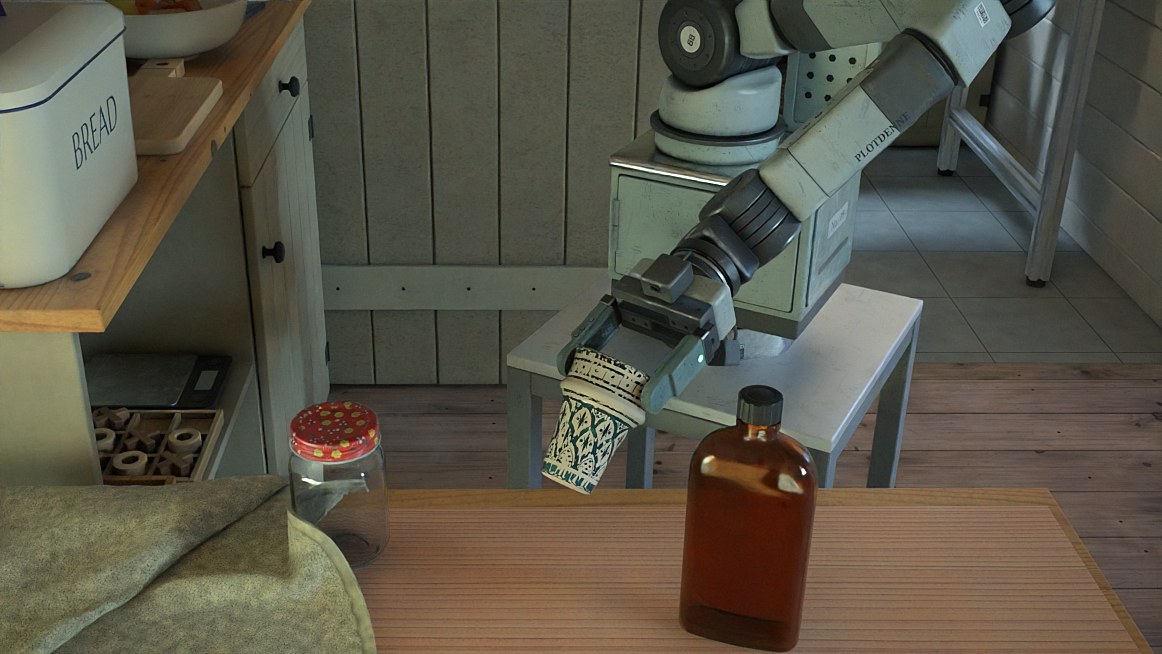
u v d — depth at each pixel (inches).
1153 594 88.95
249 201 75.64
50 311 46.18
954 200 155.69
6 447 49.30
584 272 107.85
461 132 102.87
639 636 39.75
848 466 102.86
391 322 110.19
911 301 68.91
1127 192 132.65
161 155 60.81
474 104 101.89
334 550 40.59
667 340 45.16
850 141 46.16
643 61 100.76
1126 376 116.82
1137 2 130.47
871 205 153.83
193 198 75.02
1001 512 45.95
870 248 142.21
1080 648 39.54
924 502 46.49
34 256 47.28
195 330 78.79
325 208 105.48
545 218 106.35
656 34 99.84
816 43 55.05
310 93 101.20
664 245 61.23
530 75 101.00
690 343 42.91
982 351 120.75
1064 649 39.49
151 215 54.20
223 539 43.62
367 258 107.65
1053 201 129.88
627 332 65.20
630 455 80.86
